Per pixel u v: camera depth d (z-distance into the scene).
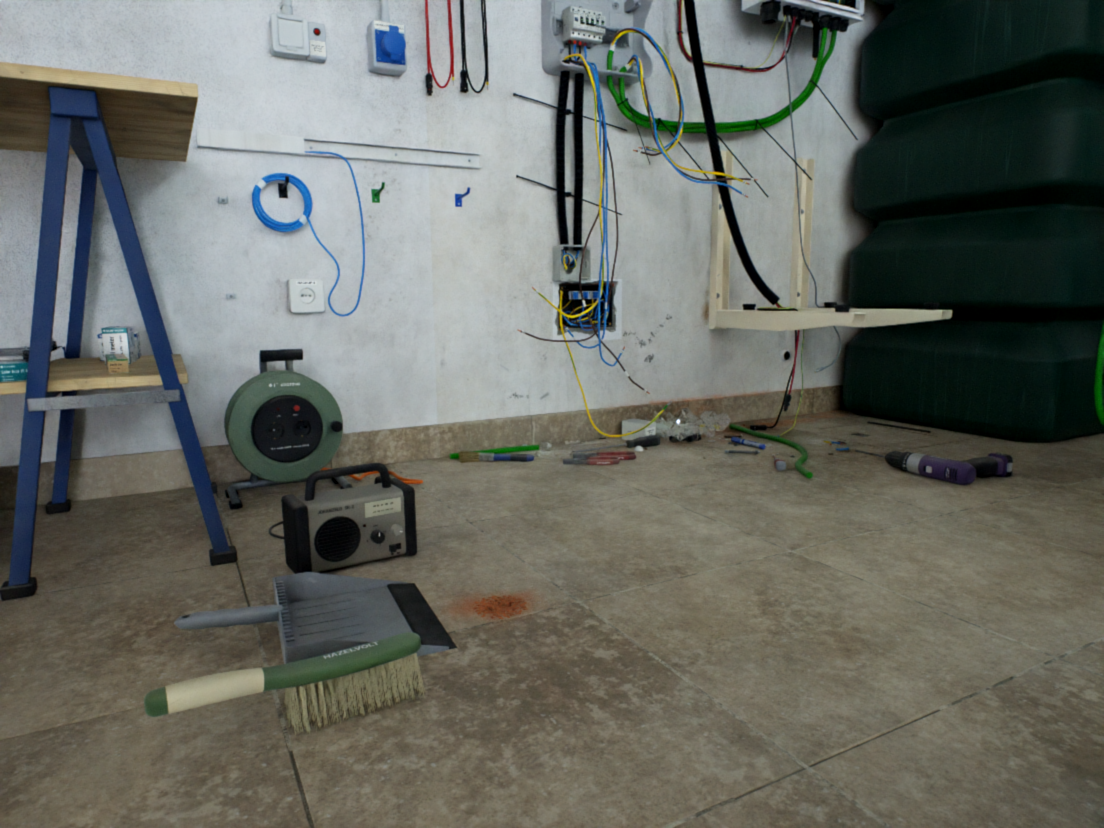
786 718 0.804
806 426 2.534
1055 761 0.727
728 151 2.439
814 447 2.194
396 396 2.031
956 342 2.381
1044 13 2.042
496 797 0.683
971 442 2.243
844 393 2.775
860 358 2.681
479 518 1.532
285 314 1.863
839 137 2.688
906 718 0.802
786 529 1.442
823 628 1.018
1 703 0.849
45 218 1.097
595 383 2.336
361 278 1.882
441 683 0.884
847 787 0.692
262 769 0.726
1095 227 2.174
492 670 0.913
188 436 1.231
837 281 2.789
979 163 2.237
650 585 1.173
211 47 1.703
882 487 1.742
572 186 2.198
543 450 2.183
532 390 2.231
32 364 1.114
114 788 0.700
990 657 0.933
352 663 0.816
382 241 1.953
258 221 1.802
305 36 1.752
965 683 0.872
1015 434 2.221
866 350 2.655
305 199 1.802
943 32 2.301
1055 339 2.188
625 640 0.988
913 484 1.766
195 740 0.775
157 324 1.186
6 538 1.434
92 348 1.675
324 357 1.924
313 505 1.207
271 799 0.683
